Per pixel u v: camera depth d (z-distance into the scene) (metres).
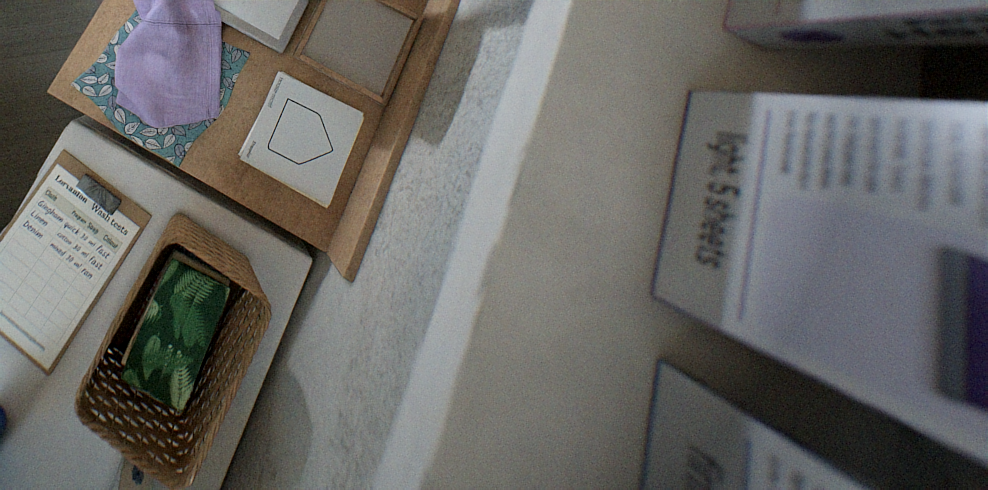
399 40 0.580
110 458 0.460
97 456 0.461
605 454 0.131
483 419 0.133
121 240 0.511
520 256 0.145
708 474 0.117
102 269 0.503
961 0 0.116
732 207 0.134
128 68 0.532
